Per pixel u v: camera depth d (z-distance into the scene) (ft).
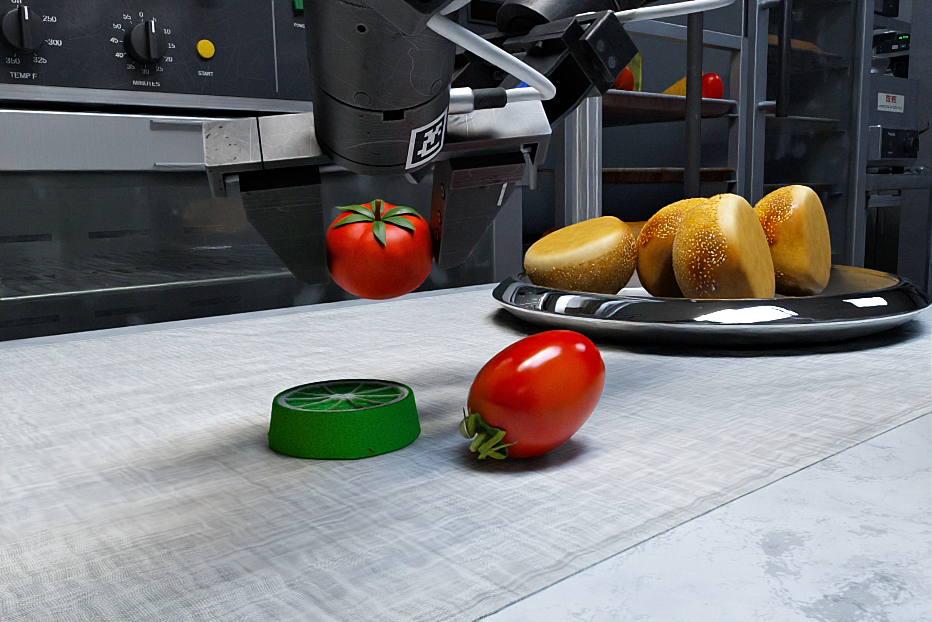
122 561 0.929
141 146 2.950
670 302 1.994
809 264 2.514
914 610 0.798
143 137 2.951
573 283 2.496
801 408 1.498
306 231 1.283
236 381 1.794
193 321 2.651
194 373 1.880
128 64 2.903
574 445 1.311
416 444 1.331
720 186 5.809
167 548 0.961
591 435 1.361
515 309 2.280
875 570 0.881
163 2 2.959
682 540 0.964
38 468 1.250
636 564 0.905
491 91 1.177
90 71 2.825
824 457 1.232
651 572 0.886
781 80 5.430
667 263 2.522
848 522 1.005
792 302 1.958
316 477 1.188
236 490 1.142
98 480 1.192
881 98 7.241
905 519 1.011
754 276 2.208
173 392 1.706
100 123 2.853
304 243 1.306
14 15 2.610
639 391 1.642
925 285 13.642
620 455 1.259
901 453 1.253
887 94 7.309
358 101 1.026
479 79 1.566
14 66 2.676
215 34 3.093
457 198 1.297
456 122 1.211
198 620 0.798
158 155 2.991
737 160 5.369
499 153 1.235
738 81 5.303
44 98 2.746
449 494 1.113
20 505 1.102
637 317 1.990
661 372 1.803
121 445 1.355
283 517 1.045
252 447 1.332
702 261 2.203
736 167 5.380
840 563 0.899
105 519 1.050
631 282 3.054
